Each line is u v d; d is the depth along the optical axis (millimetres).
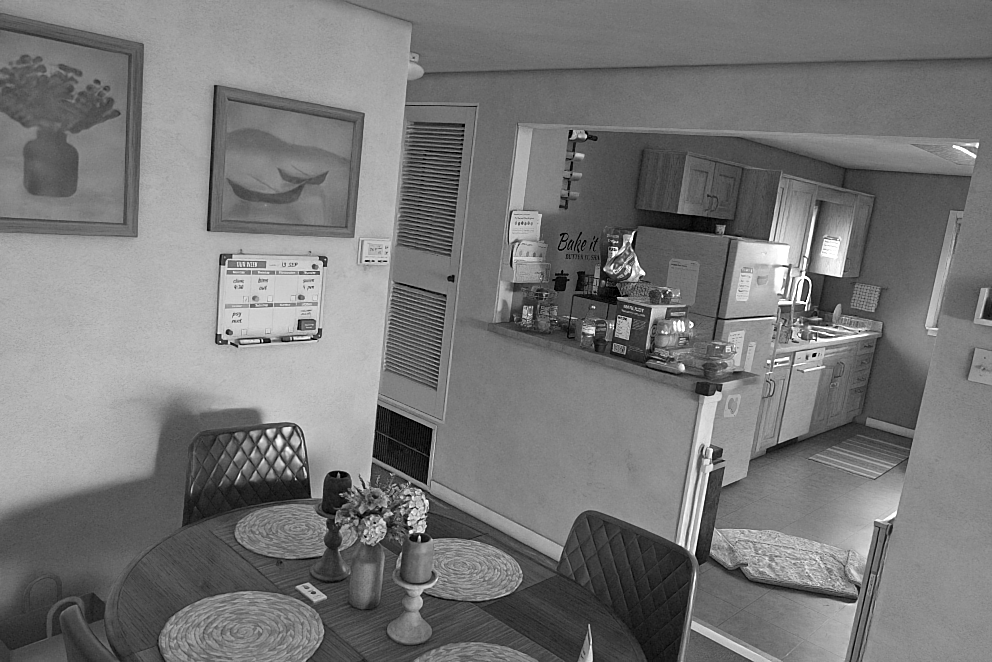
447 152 4685
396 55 3048
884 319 7292
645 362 3463
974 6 2004
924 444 2717
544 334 3988
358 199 3061
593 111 3628
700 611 3579
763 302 5012
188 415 2733
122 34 2323
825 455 6286
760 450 5871
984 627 2616
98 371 2479
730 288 4642
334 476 2018
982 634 2621
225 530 2212
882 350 7318
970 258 2591
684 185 4831
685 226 5558
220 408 2818
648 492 3522
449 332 4394
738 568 4069
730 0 2221
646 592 2133
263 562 2059
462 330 4319
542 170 4181
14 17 2100
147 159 2451
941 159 5697
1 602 2412
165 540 2118
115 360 2510
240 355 2831
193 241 2615
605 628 1940
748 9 2293
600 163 4694
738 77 3125
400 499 1916
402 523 1890
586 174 4619
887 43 2495
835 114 2870
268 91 2696
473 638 1827
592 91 3626
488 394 4203
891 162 6372
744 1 2214
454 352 4374
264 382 2928
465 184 4245
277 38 2679
